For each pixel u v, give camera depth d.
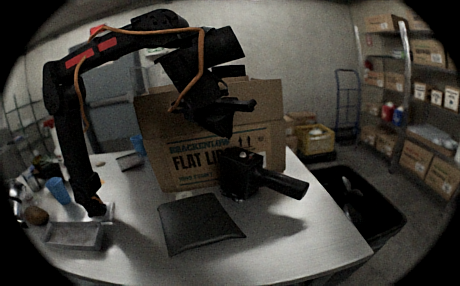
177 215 0.442
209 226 0.407
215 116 0.323
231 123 0.367
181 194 0.530
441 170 1.084
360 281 0.745
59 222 0.375
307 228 0.392
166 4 1.979
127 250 0.347
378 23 1.416
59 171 0.608
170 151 0.515
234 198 0.507
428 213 1.079
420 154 1.363
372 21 1.484
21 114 1.994
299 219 0.424
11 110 1.580
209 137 0.524
